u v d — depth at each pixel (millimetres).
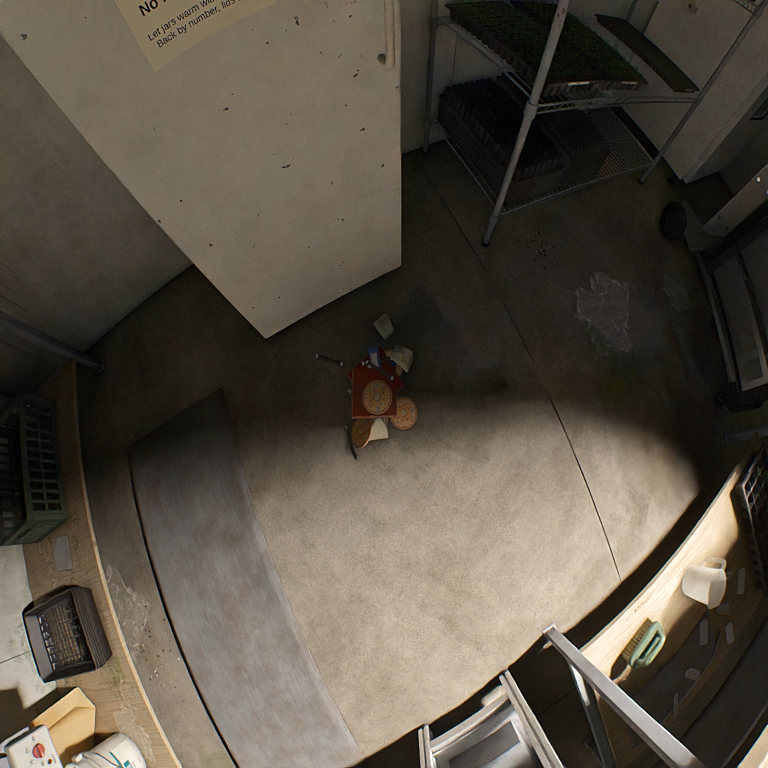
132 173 356
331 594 934
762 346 751
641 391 1060
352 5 322
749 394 823
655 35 898
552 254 1205
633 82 639
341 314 1157
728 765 539
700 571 701
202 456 1040
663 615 682
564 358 1100
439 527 980
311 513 998
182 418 1075
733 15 489
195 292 1206
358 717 820
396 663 872
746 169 1171
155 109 304
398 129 581
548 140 1001
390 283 1181
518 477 1008
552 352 1106
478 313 1146
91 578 739
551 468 1010
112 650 676
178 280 1227
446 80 1061
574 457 1015
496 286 1171
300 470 1031
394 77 467
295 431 1062
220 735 772
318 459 1039
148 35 216
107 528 970
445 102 1062
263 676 851
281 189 575
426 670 863
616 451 1012
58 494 785
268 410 1081
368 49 400
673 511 940
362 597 931
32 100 342
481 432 1047
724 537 717
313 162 559
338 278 958
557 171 975
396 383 1061
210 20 250
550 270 1187
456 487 1008
